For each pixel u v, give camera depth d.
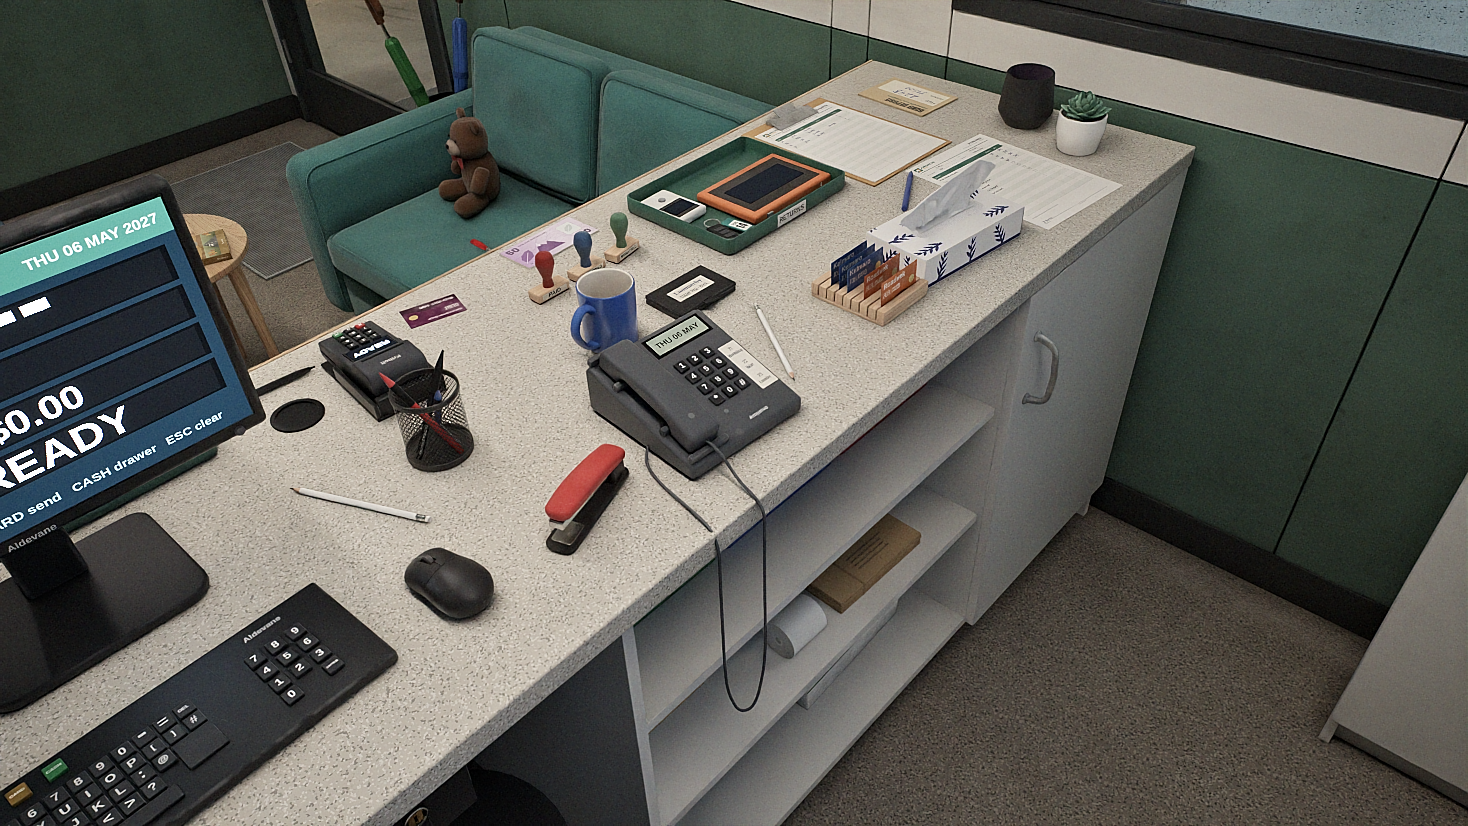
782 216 1.686
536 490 1.234
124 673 1.051
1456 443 1.847
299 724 0.978
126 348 1.037
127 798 0.922
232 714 0.988
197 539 1.192
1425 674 1.744
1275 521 2.166
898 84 2.123
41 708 1.023
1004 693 2.078
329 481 1.259
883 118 2.008
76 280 0.978
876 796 1.916
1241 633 2.173
